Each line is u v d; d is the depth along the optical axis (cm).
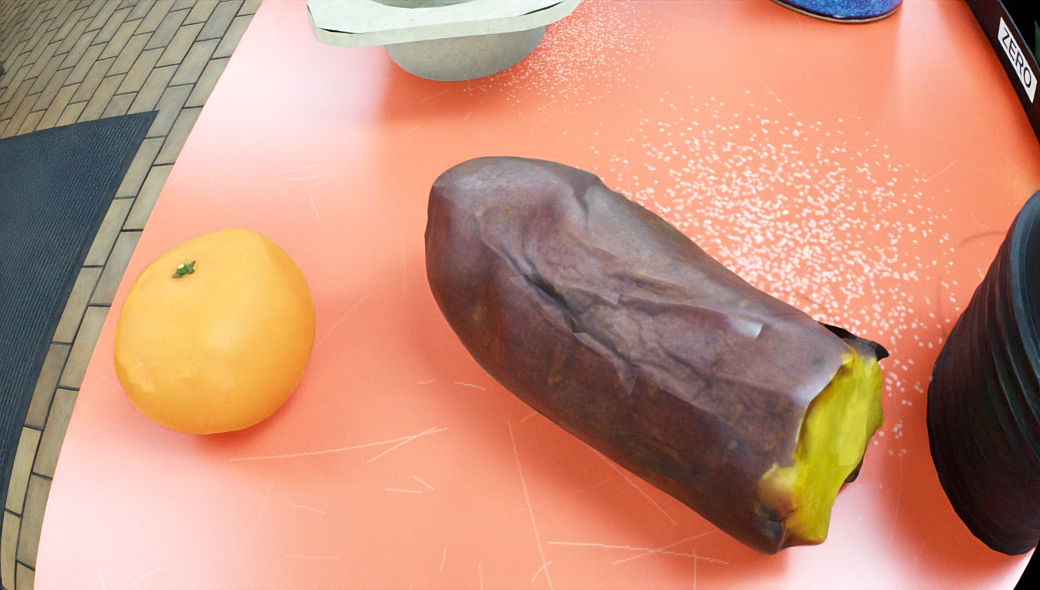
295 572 20.4
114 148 173.1
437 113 31.0
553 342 18.3
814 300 23.5
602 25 33.2
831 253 24.4
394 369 24.0
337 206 28.6
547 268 18.4
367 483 21.8
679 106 29.4
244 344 20.3
